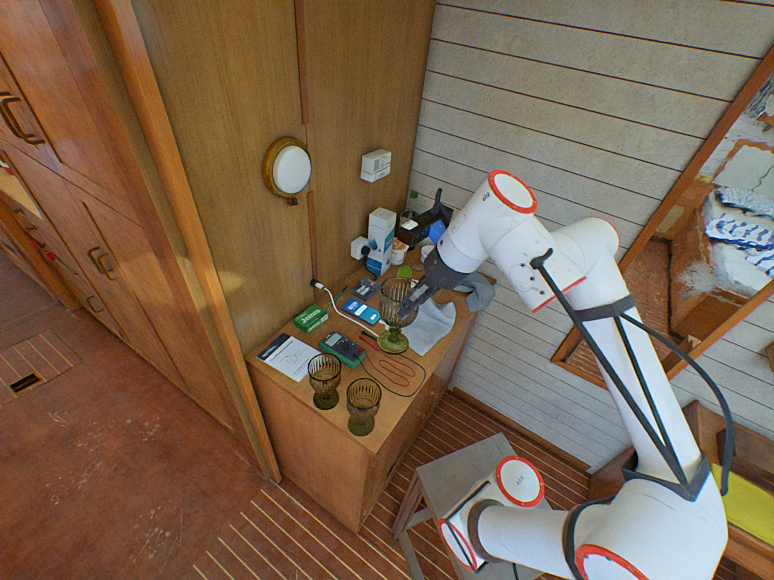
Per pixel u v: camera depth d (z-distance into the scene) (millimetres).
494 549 650
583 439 1697
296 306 1149
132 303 1349
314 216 1011
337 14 769
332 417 923
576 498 1703
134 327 1617
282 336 1097
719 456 1123
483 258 507
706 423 1220
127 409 1765
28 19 619
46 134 880
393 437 1147
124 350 2019
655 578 369
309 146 876
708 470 464
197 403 1833
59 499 1450
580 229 470
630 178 1022
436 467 1018
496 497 781
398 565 1421
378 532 1498
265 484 1585
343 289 1295
